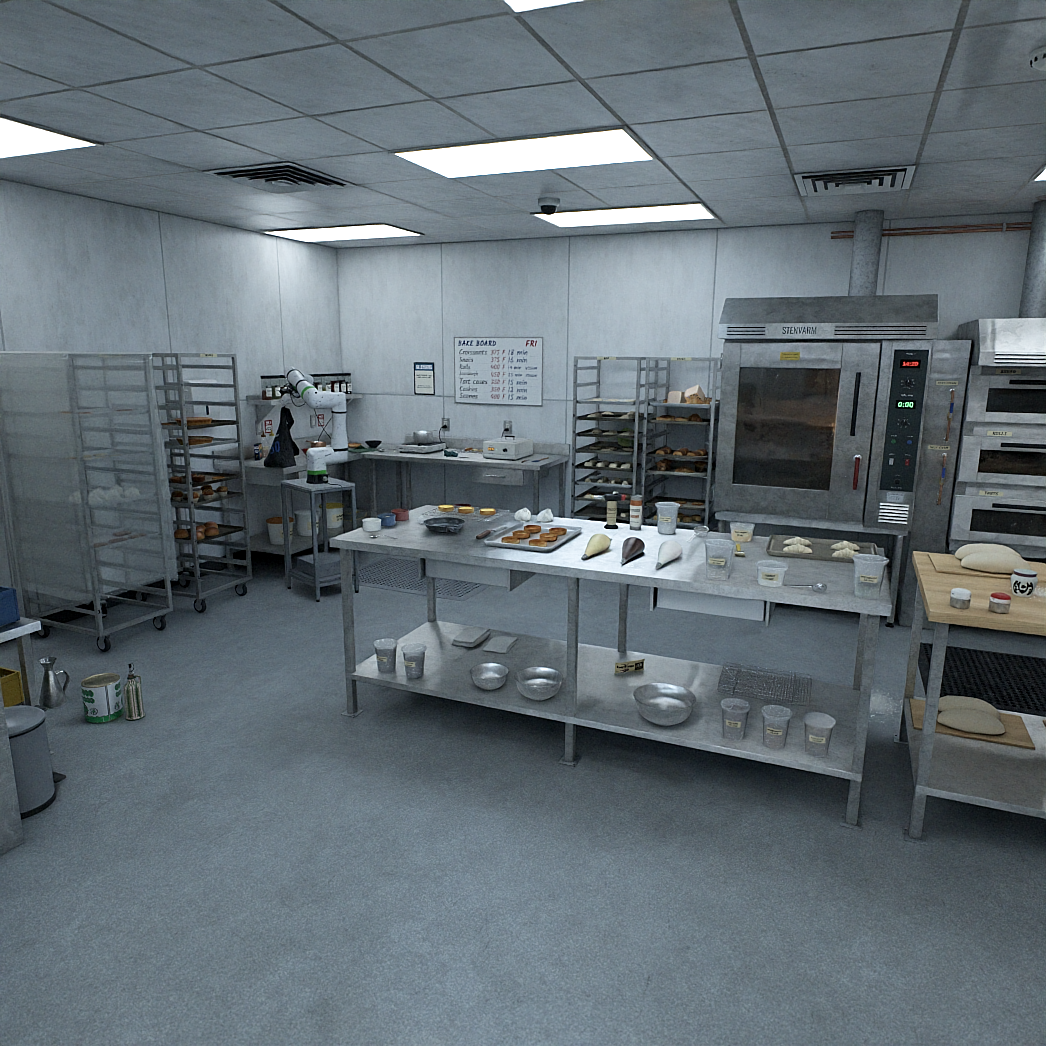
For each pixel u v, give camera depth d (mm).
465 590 5772
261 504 6657
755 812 3014
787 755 3014
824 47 2450
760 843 2823
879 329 4491
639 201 4937
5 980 2181
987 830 2912
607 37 2387
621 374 6459
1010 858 2750
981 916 2463
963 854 2770
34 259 4650
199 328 5859
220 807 3017
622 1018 2074
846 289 5680
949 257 5391
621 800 3087
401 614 5259
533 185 4494
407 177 4317
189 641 4738
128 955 2275
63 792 3110
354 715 3774
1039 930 2405
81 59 2604
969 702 3306
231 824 2909
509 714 3815
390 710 3847
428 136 3496
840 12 2200
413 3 2166
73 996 2129
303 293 6911
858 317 4562
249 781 3201
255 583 5934
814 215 5376
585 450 5981
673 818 2970
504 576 3423
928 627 5050
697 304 6111
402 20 2277
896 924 2426
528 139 3487
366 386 7456
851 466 4902
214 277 5949
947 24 2273
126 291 5250
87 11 2235
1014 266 5255
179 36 2407
